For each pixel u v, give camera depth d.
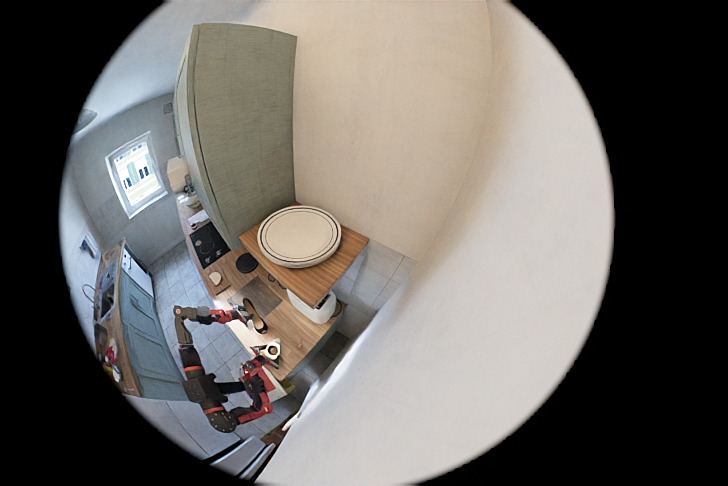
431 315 0.150
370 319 0.826
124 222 0.885
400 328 0.230
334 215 0.563
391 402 0.073
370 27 0.173
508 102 0.075
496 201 0.108
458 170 0.263
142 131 0.783
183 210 1.418
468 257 0.135
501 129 0.105
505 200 0.090
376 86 0.269
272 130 0.411
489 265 0.087
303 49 0.282
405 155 0.323
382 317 0.488
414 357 0.114
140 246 1.234
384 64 0.226
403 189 0.368
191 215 1.364
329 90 0.333
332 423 0.098
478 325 0.062
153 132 0.968
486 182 0.144
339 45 0.238
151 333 0.534
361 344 0.496
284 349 0.615
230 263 0.996
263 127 0.380
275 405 0.671
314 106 0.384
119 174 0.677
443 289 0.161
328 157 0.453
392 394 0.085
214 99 0.222
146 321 0.578
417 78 0.211
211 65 0.159
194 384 0.171
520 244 0.055
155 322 0.731
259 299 0.827
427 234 0.382
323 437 0.066
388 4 0.104
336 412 0.129
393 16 0.128
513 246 0.063
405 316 0.250
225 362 0.903
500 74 0.074
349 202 0.493
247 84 0.265
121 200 0.790
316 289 0.357
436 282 0.200
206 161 0.287
